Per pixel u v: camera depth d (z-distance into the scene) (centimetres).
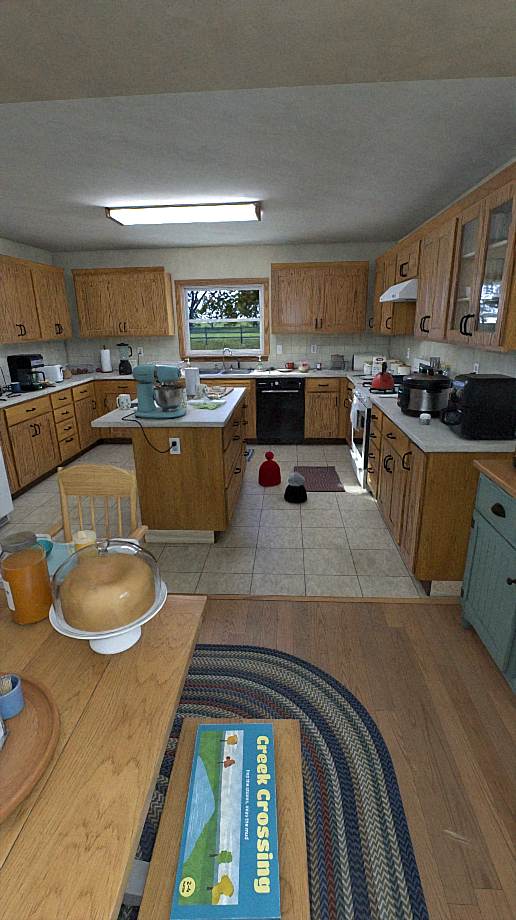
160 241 498.8
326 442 555.4
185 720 121.2
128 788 74.5
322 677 192.6
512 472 182.8
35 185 289.1
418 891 119.0
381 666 198.7
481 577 195.0
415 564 245.7
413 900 117.2
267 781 99.9
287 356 575.1
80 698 92.8
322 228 444.7
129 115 194.6
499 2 127.4
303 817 96.7
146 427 288.0
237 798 96.4
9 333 421.7
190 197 325.5
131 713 89.1
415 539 240.8
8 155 236.8
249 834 89.5
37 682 91.2
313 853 128.3
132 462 498.4
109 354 572.4
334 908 115.9
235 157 247.6
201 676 194.4
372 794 144.2
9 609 122.5
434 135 221.7
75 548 140.7
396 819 136.7
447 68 161.7
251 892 80.2
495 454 220.2
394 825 135.2
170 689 94.8
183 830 90.4
